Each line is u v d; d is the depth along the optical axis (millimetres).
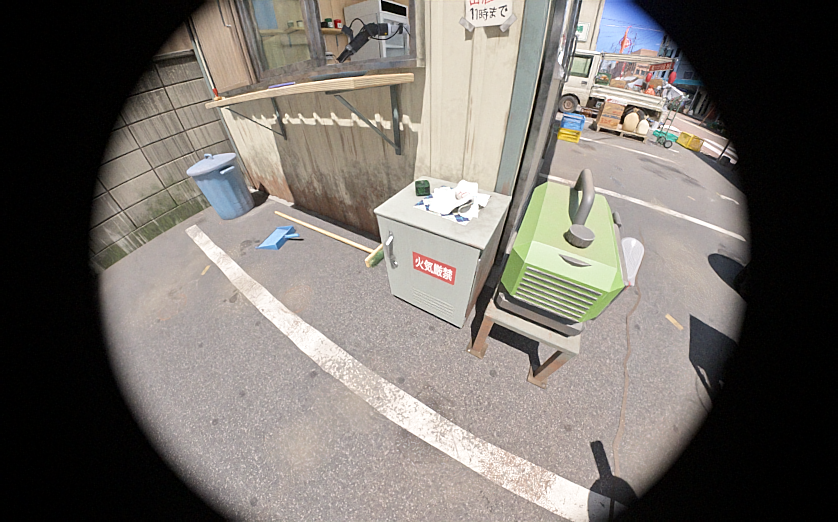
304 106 1109
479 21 531
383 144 999
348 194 1387
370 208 1338
